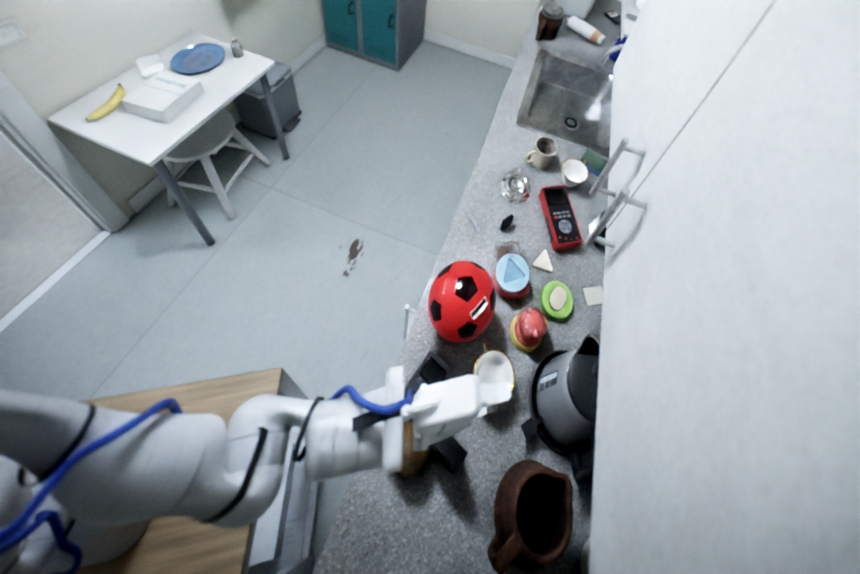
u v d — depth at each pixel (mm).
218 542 567
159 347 1342
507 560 539
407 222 1927
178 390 691
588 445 762
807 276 229
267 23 2173
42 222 1558
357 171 2091
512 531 565
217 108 1411
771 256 264
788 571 179
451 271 850
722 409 259
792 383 214
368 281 1675
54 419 269
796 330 224
